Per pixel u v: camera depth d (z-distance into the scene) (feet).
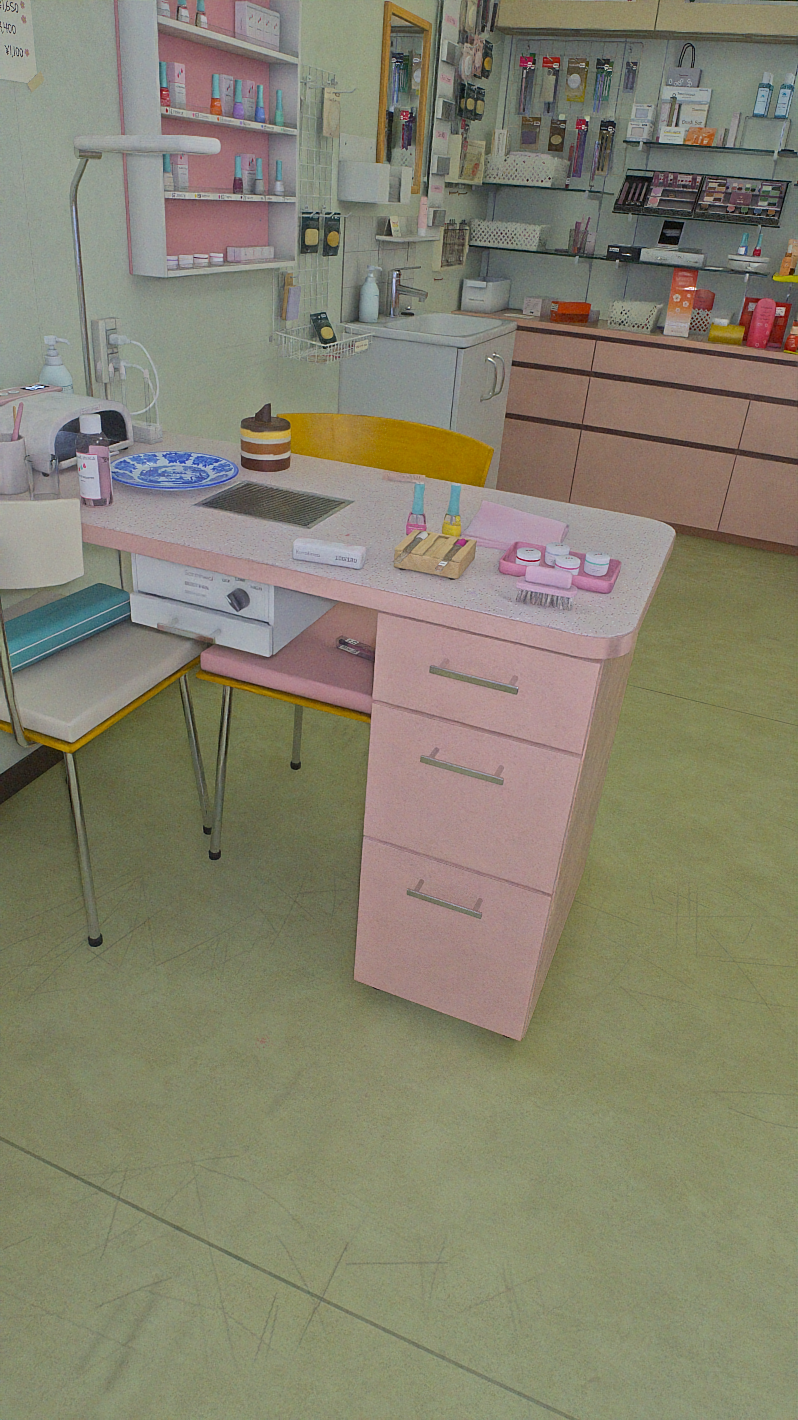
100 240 5.704
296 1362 3.333
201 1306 3.483
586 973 5.160
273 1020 4.727
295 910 5.455
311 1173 4.000
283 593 4.005
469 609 3.533
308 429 5.452
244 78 6.585
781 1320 3.563
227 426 7.658
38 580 4.080
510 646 3.566
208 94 6.257
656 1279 3.683
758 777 7.079
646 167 11.386
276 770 6.731
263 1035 4.639
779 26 9.743
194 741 5.631
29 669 4.788
